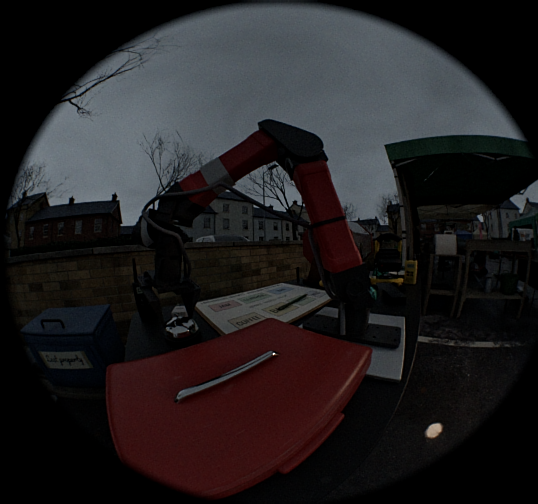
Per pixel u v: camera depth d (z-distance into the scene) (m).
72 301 0.477
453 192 2.293
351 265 0.237
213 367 0.116
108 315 0.377
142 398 0.054
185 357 0.124
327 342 0.158
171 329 0.246
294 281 0.820
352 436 0.066
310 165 0.227
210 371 0.109
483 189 1.510
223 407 0.070
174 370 0.100
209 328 0.329
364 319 0.246
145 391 0.062
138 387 0.063
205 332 0.309
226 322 0.355
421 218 5.200
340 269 0.237
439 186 2.417
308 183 0.236
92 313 0.306
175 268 0.271
